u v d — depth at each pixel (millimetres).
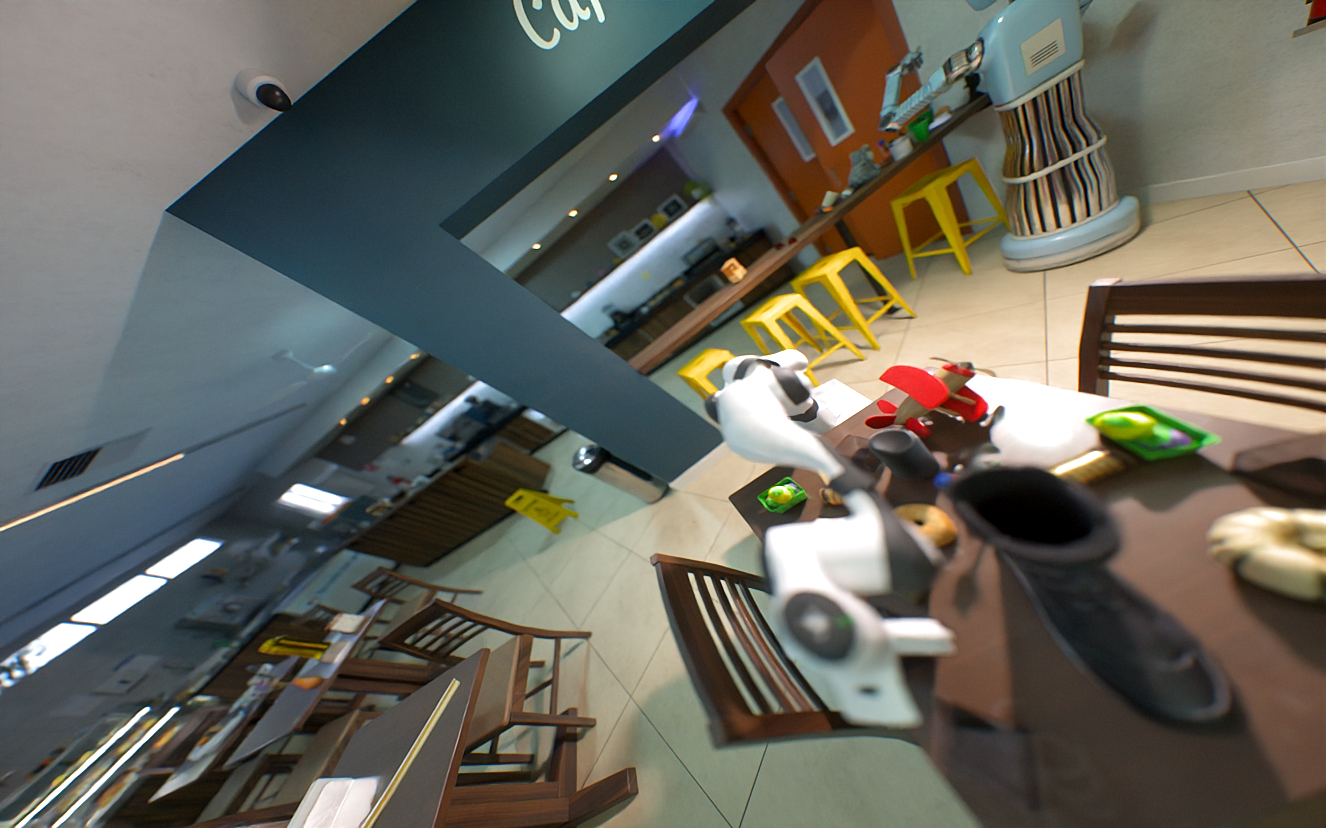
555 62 1239
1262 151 1358
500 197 1499
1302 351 980
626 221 4088
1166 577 423
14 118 739
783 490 796
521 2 1152
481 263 1426
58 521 2346
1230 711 310
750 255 3968
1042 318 1599
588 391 1806
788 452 455
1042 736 391
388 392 5067
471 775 1295
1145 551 449
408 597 3956
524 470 3757
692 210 4104
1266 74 1216
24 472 1702
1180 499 465
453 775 868
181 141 977
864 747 911
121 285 1220
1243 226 1356
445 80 1174
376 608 2242
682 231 4231
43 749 3641
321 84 1094
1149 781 336
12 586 2730
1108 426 504
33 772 2639
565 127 1356
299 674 2170
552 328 1619
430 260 1369
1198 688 322
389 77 1132
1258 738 321
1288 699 326
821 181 3003
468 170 1290
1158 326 628
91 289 1160
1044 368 1408
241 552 5878
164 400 1985
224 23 833
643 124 3078
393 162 1219
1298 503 406
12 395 1298
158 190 1043
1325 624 342
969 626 495
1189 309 578
